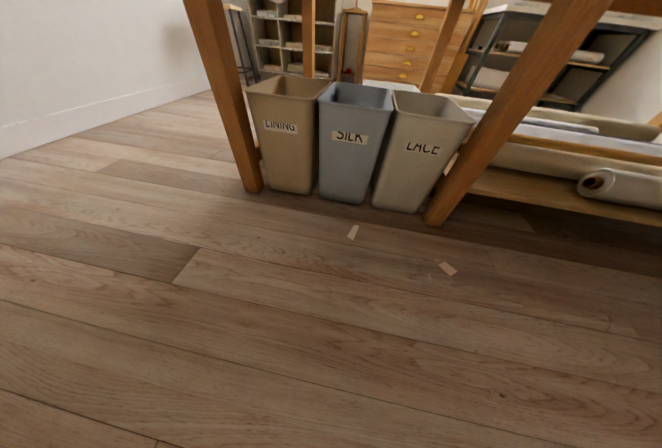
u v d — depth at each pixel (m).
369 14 2.194
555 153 0.710
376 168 0.889
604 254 0.768
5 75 0.871
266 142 0.708
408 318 0.531
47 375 0.389
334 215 0.801
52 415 0.352
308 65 1.267
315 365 0.441
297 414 0.382
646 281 0.689
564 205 0.642
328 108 0.580
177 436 0.348
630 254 0.781
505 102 0.462
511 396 0.428
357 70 2.343
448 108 0.738
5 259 0.556
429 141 0.597
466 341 0.501
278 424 0.370
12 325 0.444
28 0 0.889
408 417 0.392
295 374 0.426
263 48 2.490
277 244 0.673
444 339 0.501
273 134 0.679
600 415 0.416
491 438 0.379
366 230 0.754
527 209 0.945
